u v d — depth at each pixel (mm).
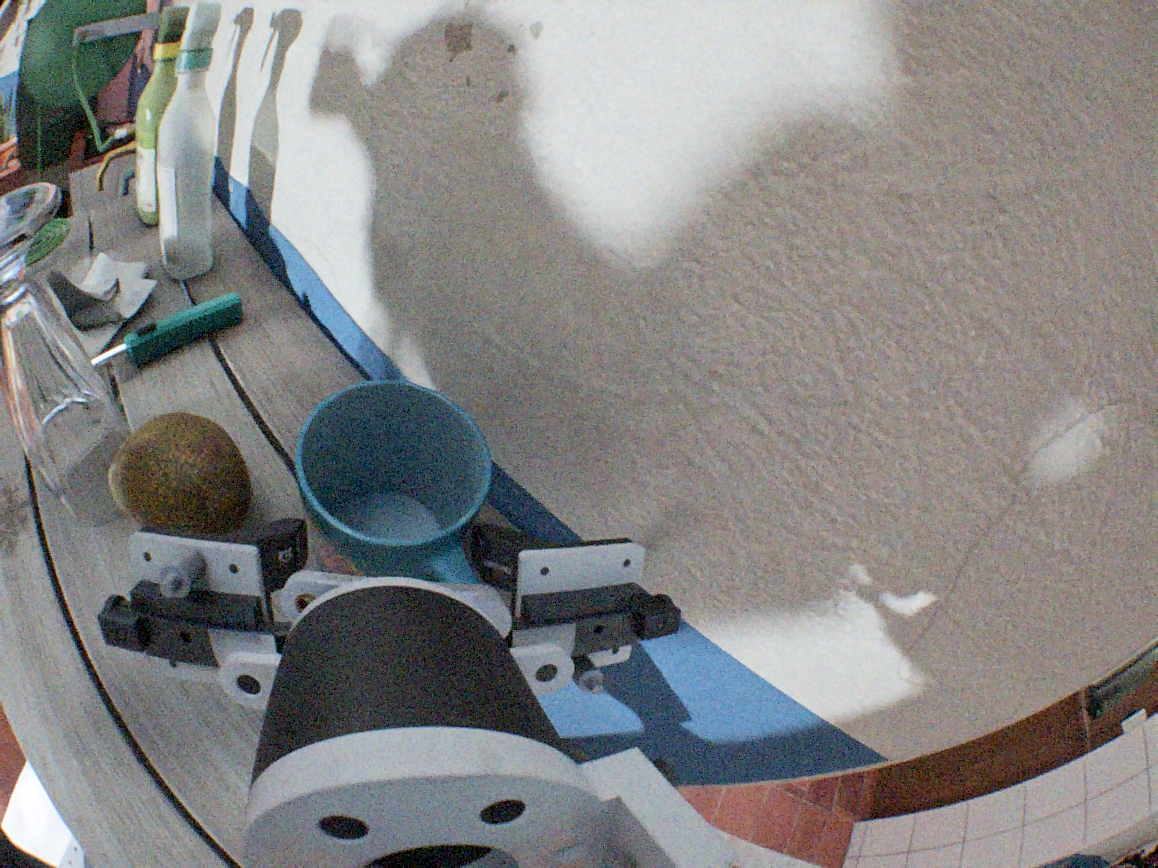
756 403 170
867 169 109
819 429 160
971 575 143
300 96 219
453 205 199
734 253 147
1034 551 120
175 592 61
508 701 53
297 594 72
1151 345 60
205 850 59
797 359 153
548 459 246
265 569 89
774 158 124
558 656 93
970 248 100
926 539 151
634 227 162
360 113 200
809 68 101
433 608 71
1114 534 89
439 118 178
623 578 132
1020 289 94
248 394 240
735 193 137
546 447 243
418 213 213
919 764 886
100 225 223
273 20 195
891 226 113
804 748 263
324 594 71
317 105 214
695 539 218
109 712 73
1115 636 90
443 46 156
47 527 95
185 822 64
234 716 120
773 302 148
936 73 78
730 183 136
